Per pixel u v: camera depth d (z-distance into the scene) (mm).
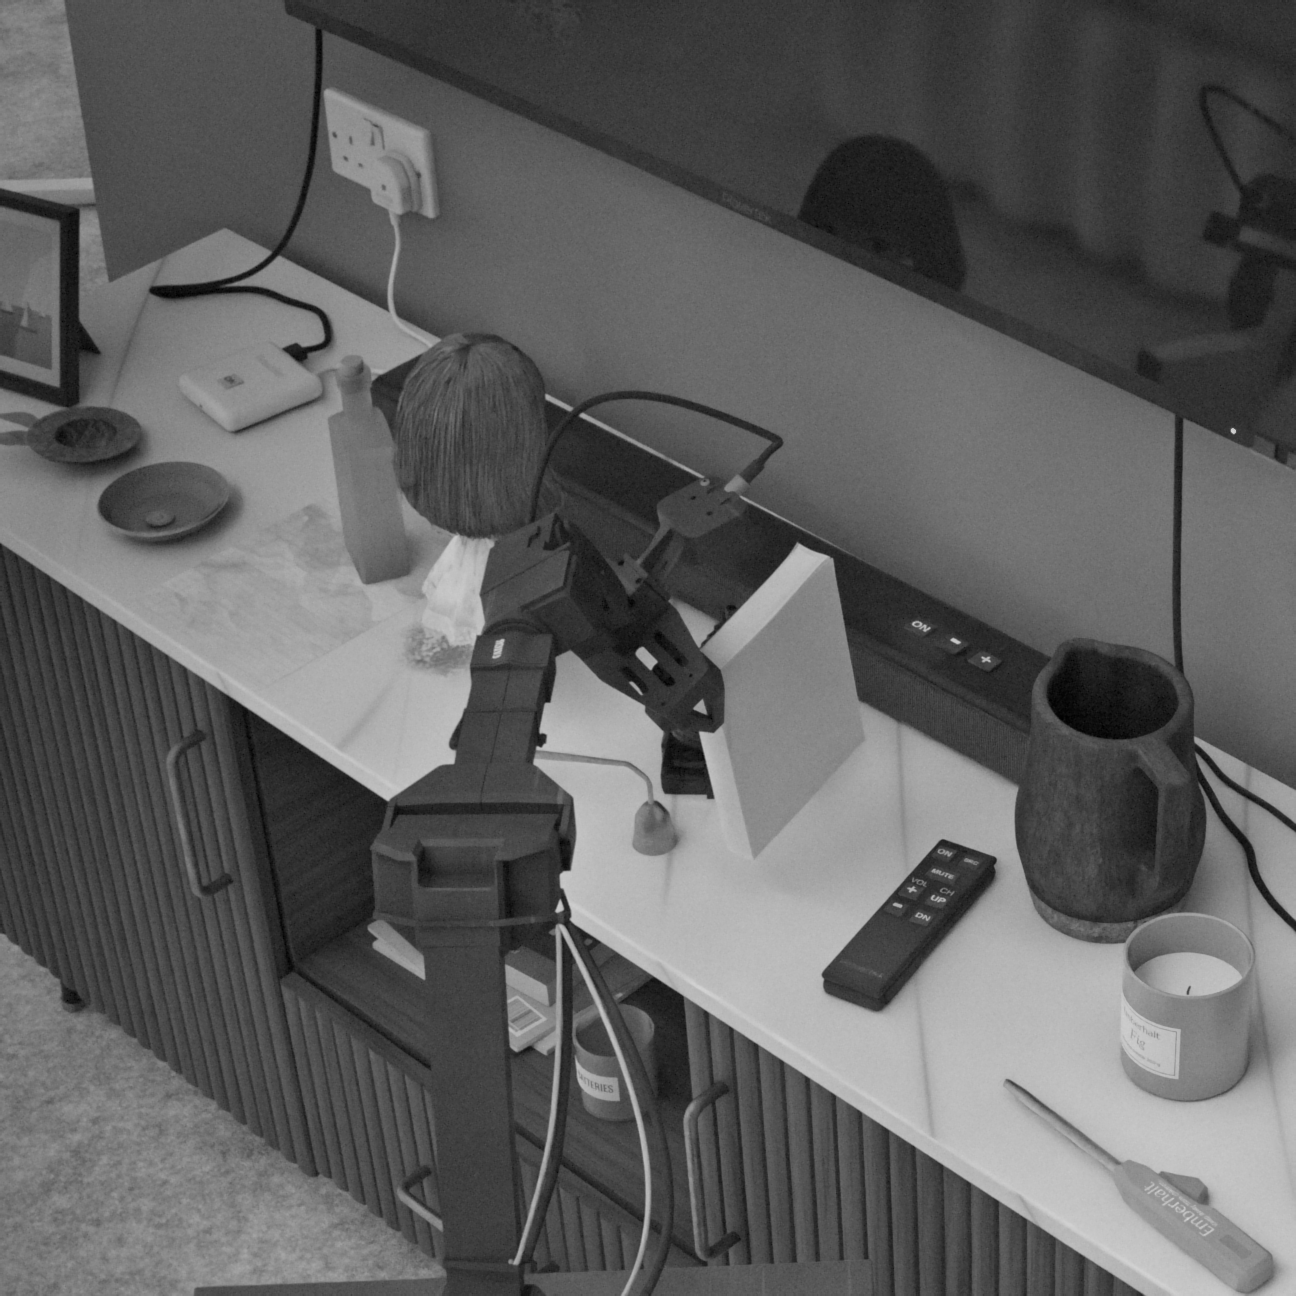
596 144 2468
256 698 2522
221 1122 3200
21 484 2748
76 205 4607
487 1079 1773
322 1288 2080
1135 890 2267
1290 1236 2104
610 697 2521
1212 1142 2167
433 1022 1761
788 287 2593
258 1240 3081
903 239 2285
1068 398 2436
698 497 2100
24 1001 3328
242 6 2923
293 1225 3097
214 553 2668
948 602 2657
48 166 4701
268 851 2707
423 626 2457
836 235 2331
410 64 2580
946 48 2157
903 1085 2205
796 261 2570
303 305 2960
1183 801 2192
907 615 2498
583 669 2548
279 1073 2864
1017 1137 2169
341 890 2783
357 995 2751
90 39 3137
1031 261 2208
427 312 2964
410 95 2812
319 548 2672
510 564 1998
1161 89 2045
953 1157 2162
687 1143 2330
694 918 2329
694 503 2096
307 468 2763
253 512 2713
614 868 2369
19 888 3078
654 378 2776
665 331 2732
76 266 2780
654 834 2371
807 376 2634
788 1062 2244
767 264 2596
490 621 1947
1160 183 2089
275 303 2973
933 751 2474
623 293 2746
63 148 4744
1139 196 2107
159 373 2882
